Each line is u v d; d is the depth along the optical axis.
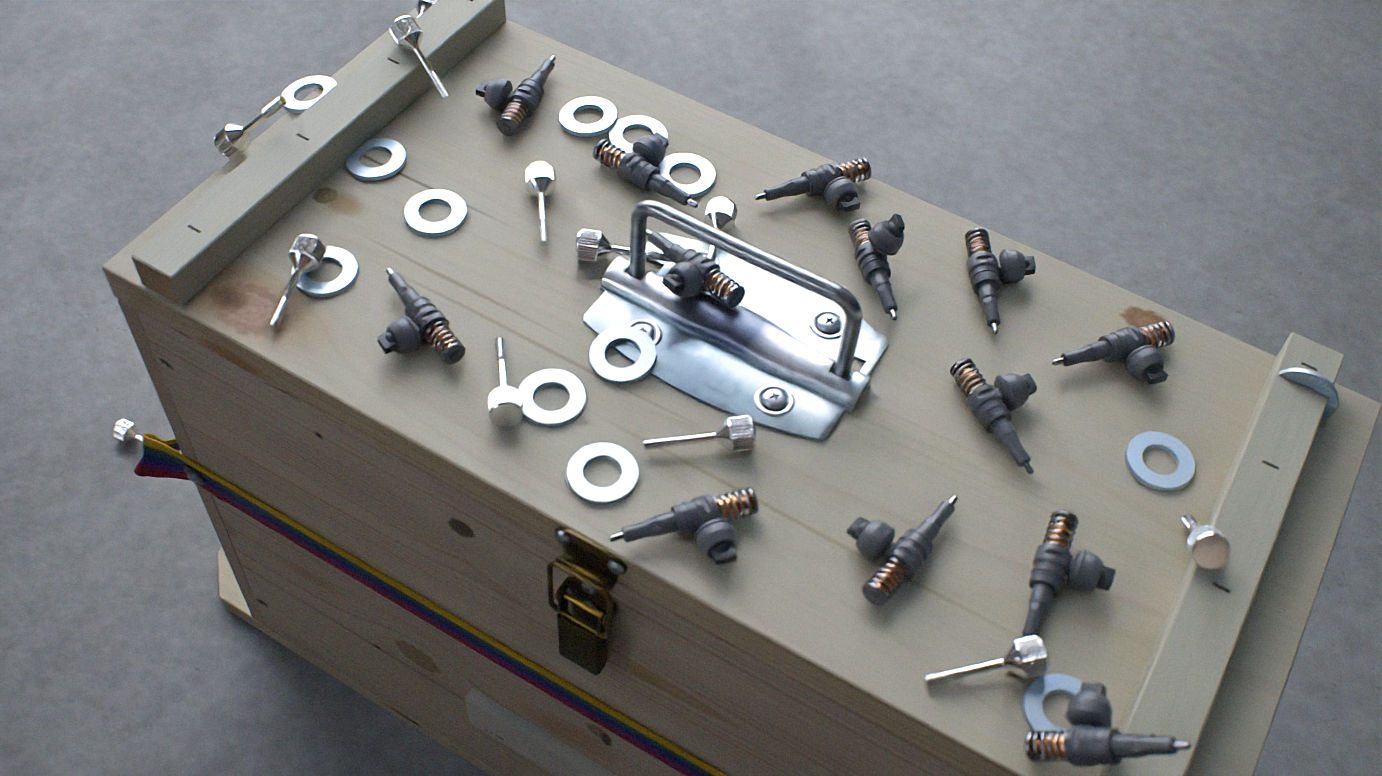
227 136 0.533
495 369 0.485
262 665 0.717
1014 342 0.506
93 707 0.697
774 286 0.515
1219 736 0.413
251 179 0.515
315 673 0.716
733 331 0.492
